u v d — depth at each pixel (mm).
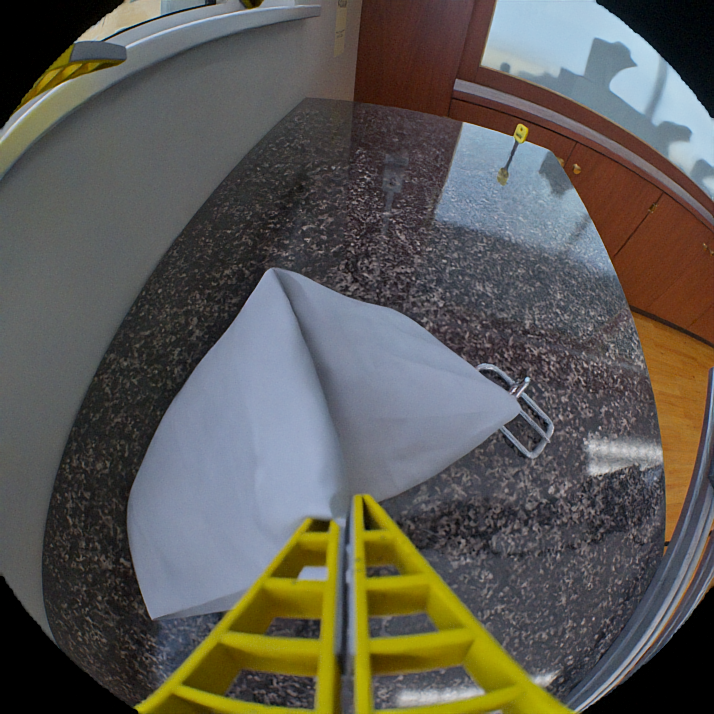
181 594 99
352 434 141
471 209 292
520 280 248
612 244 1028
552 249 277
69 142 103
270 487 87
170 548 108
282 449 90
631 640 90
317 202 274
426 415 147
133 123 147
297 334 119
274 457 90
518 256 263
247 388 110
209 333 198
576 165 812
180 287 215
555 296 244
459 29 551
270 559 100
